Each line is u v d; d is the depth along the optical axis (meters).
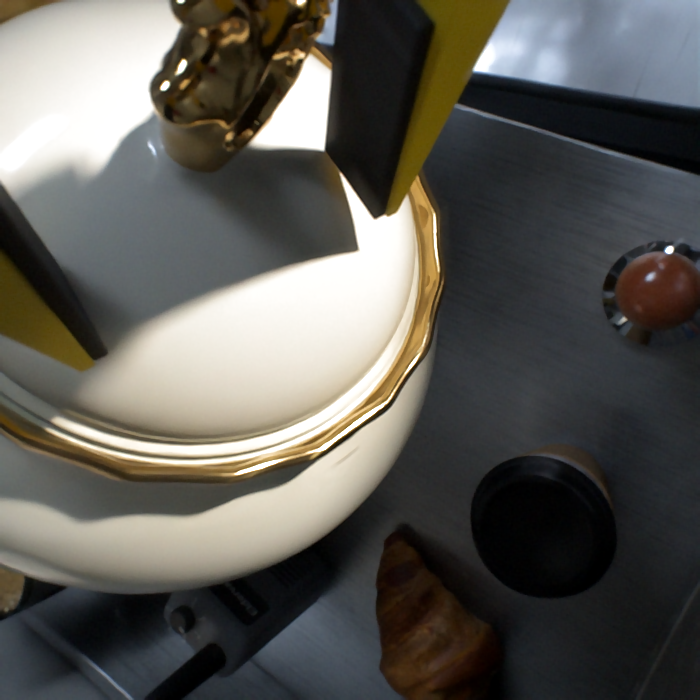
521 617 0.409
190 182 0.083
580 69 0.474
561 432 0.391
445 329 0.419
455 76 0.068
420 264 0.121
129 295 0.081
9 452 0.091
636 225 0.368
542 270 0.391
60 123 0.083
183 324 0.083
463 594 0.424
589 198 0.378
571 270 0.384
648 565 0.375
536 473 0.294
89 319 0.079
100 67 0.087
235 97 0.072
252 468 0.092
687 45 0.446
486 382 0.409
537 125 0.944
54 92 0.085
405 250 0.107
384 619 0.405
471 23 0.061
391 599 0.404
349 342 0.096
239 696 0.466
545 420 0.395
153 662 0.467
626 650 0.383
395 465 0.440
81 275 0.081
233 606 0.378
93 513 0.095
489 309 0.406
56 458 0.090
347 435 0.099
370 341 0.100
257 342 0.087
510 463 0.308
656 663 0.349
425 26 0.060
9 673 0.438
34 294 0.059
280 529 0.108
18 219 0.059
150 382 0.084
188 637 0.378
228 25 0.064
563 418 0.390
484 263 0.406
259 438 0.097
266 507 0.104
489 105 0.972
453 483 0.423
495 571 0.303
